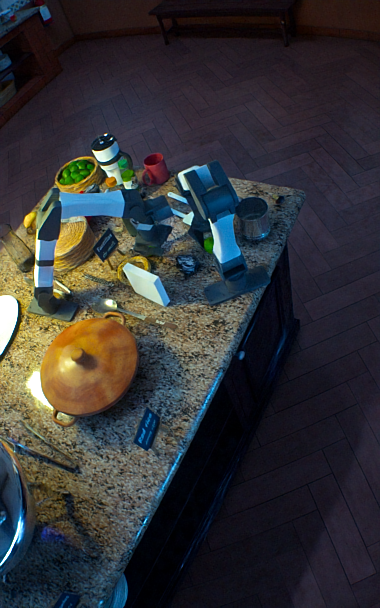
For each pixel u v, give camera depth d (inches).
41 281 54.31
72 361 49.15
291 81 140.79
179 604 67.43
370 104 125.07
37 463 48.57
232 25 171.42
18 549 34.19
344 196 106.67
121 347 49.45
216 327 52.60
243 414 73.38
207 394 48.55
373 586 61.32
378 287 90.93
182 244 60.80
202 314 54.02
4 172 152.35
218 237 46.01
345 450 75.29
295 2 144.86
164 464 45.28
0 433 51.84
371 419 76.95
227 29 166.22
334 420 78.78
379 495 69.36
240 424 74.09
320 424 79.09
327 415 79.63
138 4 180.02
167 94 153.25
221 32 176.29
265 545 69.93
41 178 142.84
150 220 52.96
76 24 203.77
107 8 188.06
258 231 55.87
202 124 136.91
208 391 48.68
